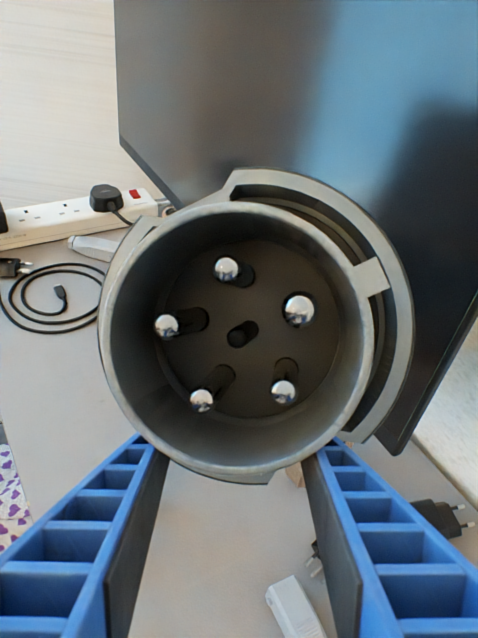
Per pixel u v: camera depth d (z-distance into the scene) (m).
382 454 0.547
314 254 0.160
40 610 0.085
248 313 0.177
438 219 0.300
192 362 0.180
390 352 0.188
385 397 0.181
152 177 0.679
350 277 0.128
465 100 0.264
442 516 0.478
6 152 0.887
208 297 0.178
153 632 0.394
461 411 0.517
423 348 0.338
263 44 0.398
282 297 0.176
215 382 0.146
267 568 0.442
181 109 0.551
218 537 0.458
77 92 0.809
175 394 0.174
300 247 0.170
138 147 0.692
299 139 0.391
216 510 0.477
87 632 0.074
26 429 0.517
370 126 0.326
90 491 0.112
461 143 0.273
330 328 0.175
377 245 0.180
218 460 0.137
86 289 0.691
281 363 0.164
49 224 0.742
